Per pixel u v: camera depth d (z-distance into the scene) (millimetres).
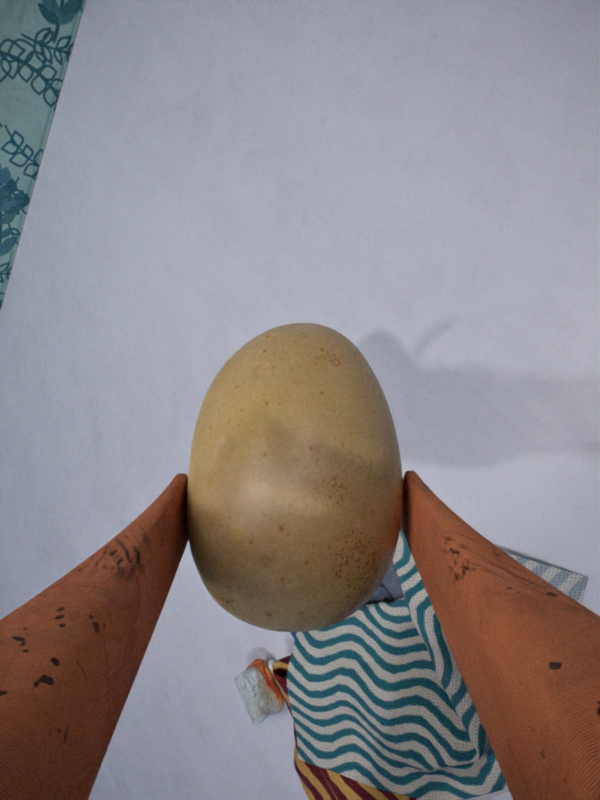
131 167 678
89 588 89
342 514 125
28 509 906
